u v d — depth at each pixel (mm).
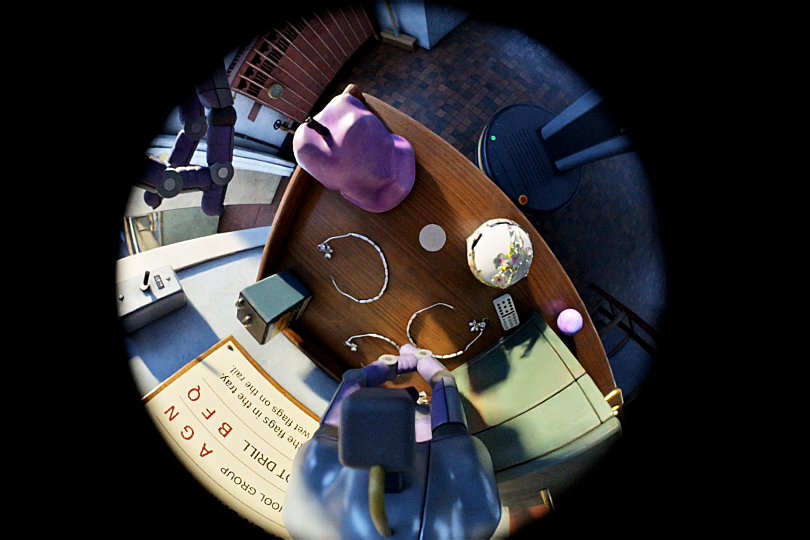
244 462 109
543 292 189
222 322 217
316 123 81
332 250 241
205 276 235
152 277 127
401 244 216
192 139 67
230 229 1555
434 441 69
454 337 241
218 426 118
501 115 570
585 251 843
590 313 796
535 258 180
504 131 597
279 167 1024
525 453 86
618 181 591
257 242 382
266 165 914
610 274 810
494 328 222
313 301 282
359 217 218
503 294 204
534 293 193
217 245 285
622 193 604
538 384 126
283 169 1070
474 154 873
